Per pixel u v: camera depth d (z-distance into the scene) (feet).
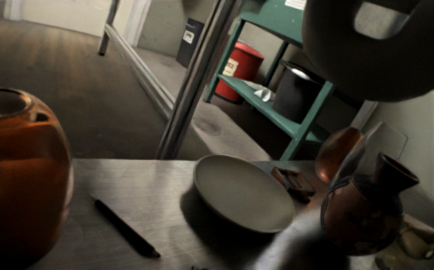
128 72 4.967
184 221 1.295
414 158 3.604
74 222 0.999
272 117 3.833
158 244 1.100
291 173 2.186
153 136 3.217
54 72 3.598
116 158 2.525
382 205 1.292
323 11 0.453
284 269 1.261
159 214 1.264
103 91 3.741
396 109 3.875
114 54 5.695
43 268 0.771
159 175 1.541
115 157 2.531
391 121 3.936
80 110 3.002
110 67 4.804
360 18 1.963
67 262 0.836
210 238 1.263
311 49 0.478
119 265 0.927
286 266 1.286
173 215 1.300
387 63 0.356
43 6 5.383
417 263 1.806
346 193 1.427
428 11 0.306
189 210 1.383
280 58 5.564
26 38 4.364
